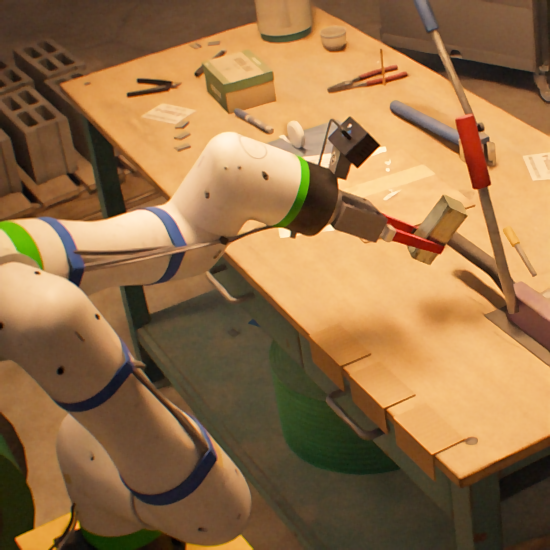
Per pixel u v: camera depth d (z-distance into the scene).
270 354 2.745
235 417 2.875
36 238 1.499
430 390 1.833
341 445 2.650
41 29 5.689
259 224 2.270
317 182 1.771
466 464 1.692
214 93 2.735
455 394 1.822
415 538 2.512
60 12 5.864
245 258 2.174
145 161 2.518
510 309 1.906
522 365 1.869
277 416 2.870
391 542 2.506
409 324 1.977
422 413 1.783
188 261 1.738
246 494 1.652
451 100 2.655
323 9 5.570
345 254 2.164
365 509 2.593
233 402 2.922
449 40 4.675
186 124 2.644
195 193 1.716
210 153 1.698
